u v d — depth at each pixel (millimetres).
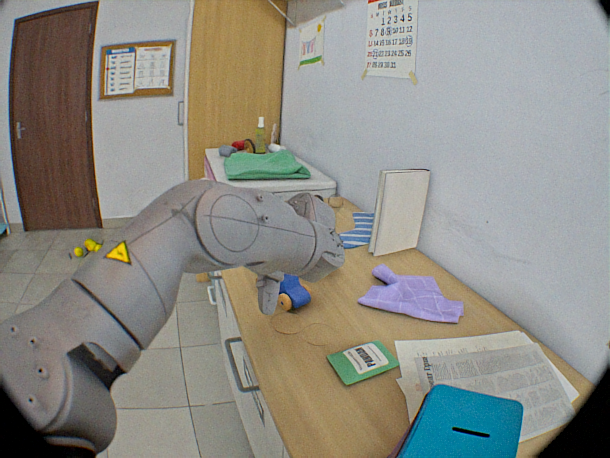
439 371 418
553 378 338
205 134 1778
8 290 1462
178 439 918
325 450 296
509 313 546
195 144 1775
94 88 2250
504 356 424
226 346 590
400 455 163
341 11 1141
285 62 1797
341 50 1179
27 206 2263
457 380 393
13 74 1841
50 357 100
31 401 74
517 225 542
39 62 1938
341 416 352
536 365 382
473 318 544
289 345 490
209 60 1650
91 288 142
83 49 2092
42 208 2340
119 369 161
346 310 587
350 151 1185
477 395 207
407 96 854
